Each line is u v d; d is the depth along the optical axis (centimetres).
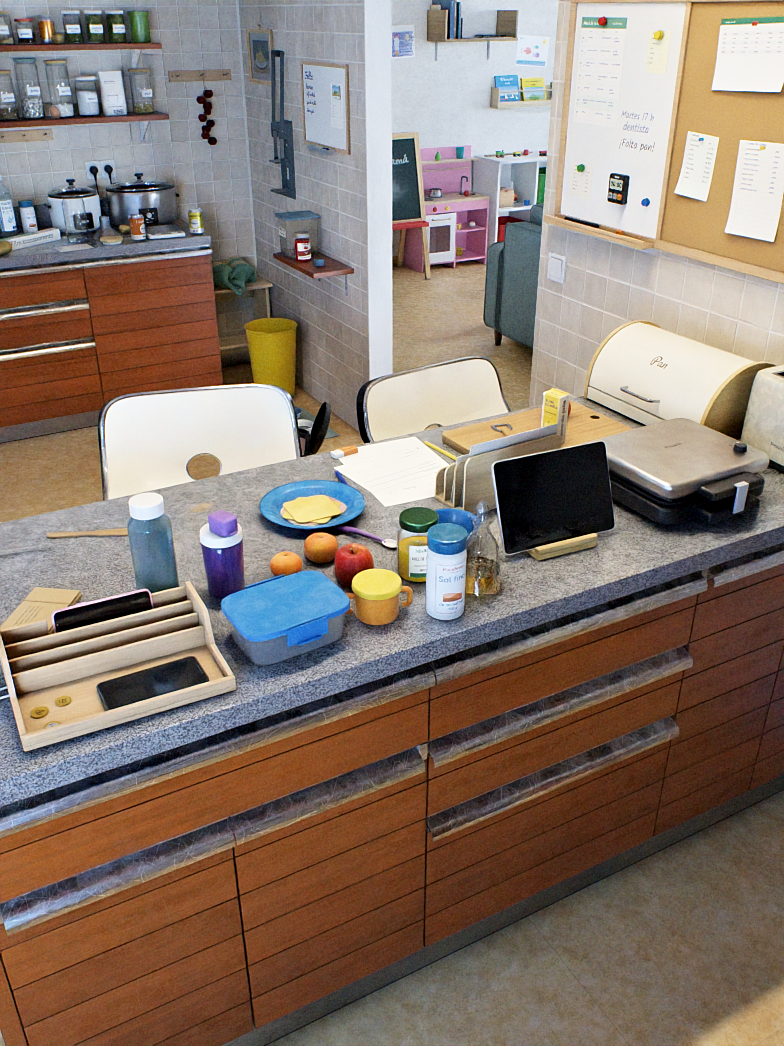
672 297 253.1
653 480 179.5
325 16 386.1
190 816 142.7
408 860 173.4
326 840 160.0
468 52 702.3
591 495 176.6
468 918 191.0
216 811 144.9
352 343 437.2
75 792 129.4
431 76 696.4
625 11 242.5
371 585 152.5
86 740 129.8
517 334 540.3
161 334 451.2
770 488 197.5
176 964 155.3
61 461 425.0
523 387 506.9
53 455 430.8
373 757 156.7
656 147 244.0
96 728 130.5
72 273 419.8
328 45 389.7
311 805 152.2
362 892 170.8
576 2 256.2
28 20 410.3
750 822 235.4
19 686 135.5
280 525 183.8
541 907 212.3
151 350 452.2
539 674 168.4
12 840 128.9
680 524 183.8
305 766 149.9
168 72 457.5
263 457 244.9
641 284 262.0
